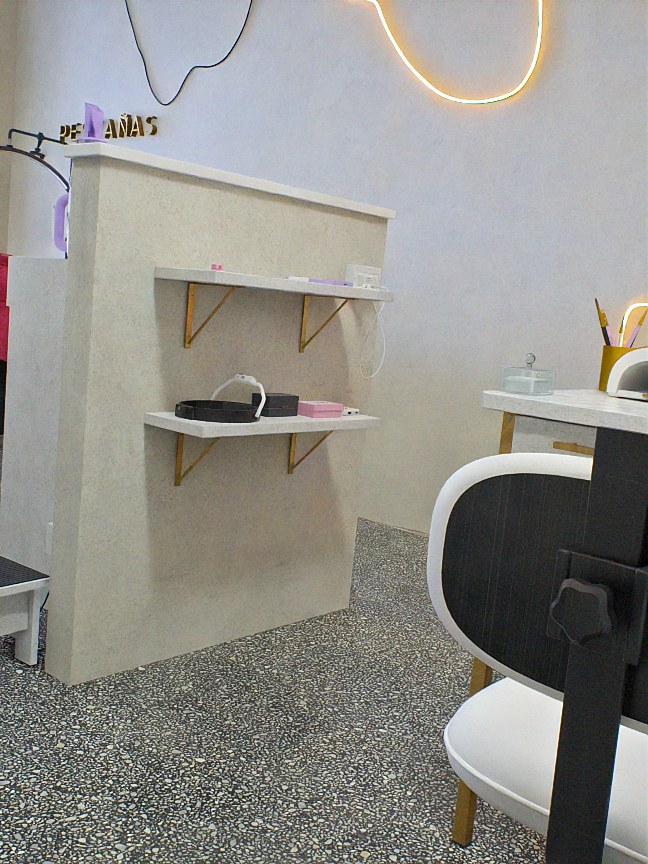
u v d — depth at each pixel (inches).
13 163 221.14
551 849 28.71
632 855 28.87
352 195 151.88
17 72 218.32
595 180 123.83
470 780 33.45
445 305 140.56
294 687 83.08
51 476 85.39
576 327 126.46
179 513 85.17
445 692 85.12
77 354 76.32
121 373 77.82
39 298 85.54
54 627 80.28
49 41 208.88
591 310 124.91
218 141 172.91
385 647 95.08
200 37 175.09
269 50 163.17
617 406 54.91
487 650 30.49
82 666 79.73
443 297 140.75
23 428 88.31
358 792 66.09
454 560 31.22
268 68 163.51
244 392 88.87
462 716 35.59
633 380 63.63
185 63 178.25
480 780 32.84
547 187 128.53
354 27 150.22
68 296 76.86
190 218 80.63
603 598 25.39
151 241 77.94
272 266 88.95
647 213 119.31
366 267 97.59
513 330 132.95
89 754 67.90
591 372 125.26
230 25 169.52
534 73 129.19
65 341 77.42
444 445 141.69
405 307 145.59
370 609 106.71
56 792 62.47
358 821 62.37
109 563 80.10
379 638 97.53
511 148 132.03
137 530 81.82
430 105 140.97
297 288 80.60
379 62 147.12
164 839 58.27
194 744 70.87
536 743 33.12
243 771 67.52
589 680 27.47
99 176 73.30
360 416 92.37
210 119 174.14
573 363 126.96
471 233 137.00
